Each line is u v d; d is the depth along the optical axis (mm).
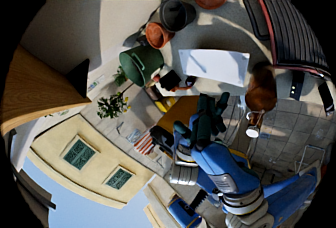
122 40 476
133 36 520
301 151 719
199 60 307
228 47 287
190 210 381
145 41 413
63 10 66
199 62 313
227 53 224
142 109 2588
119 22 286
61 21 90
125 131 2392
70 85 307
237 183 89
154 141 1446
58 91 166
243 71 227
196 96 1713
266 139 1270
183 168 223
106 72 891
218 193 158
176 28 293
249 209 68
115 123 2216
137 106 2493
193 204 434
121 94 1859
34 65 82
